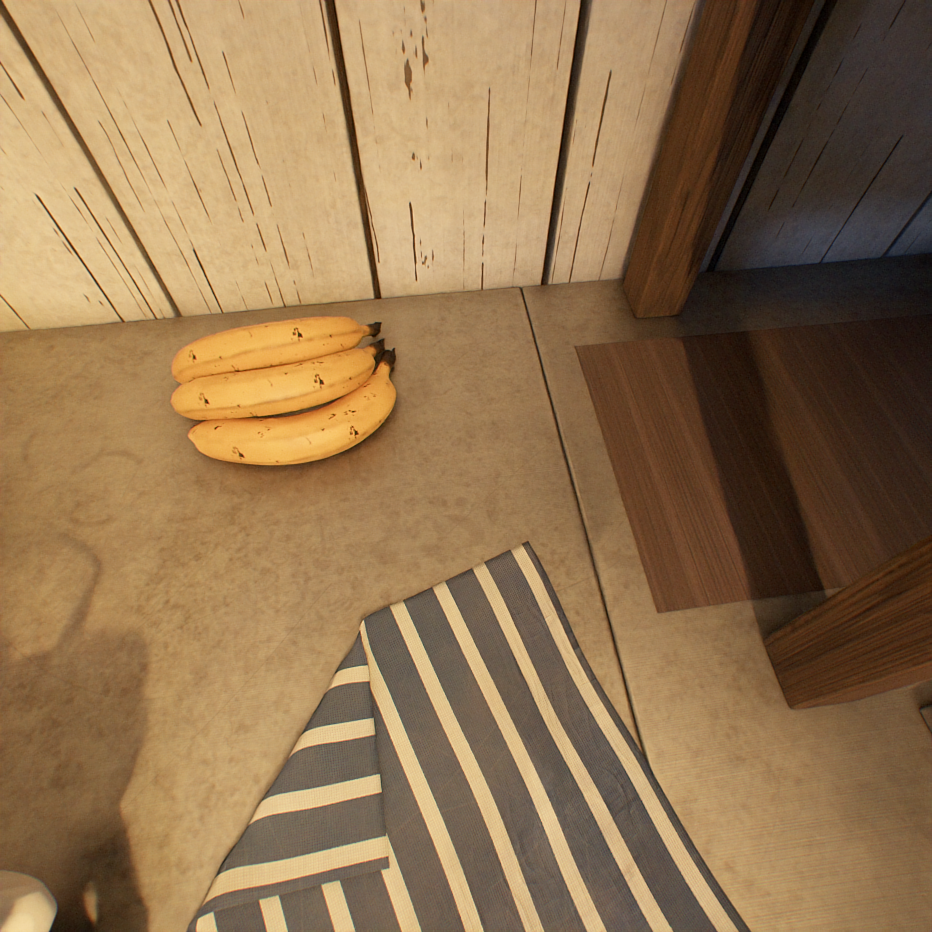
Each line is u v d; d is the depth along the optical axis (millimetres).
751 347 494
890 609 256
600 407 458
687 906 290
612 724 335
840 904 294
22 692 342
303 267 484
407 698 342
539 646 359
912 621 245
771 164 460
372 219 458
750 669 354
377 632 360
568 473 427
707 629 367
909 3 378
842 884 298
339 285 505
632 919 286
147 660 353
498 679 346
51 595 373
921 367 485
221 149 394
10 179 395
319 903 291
